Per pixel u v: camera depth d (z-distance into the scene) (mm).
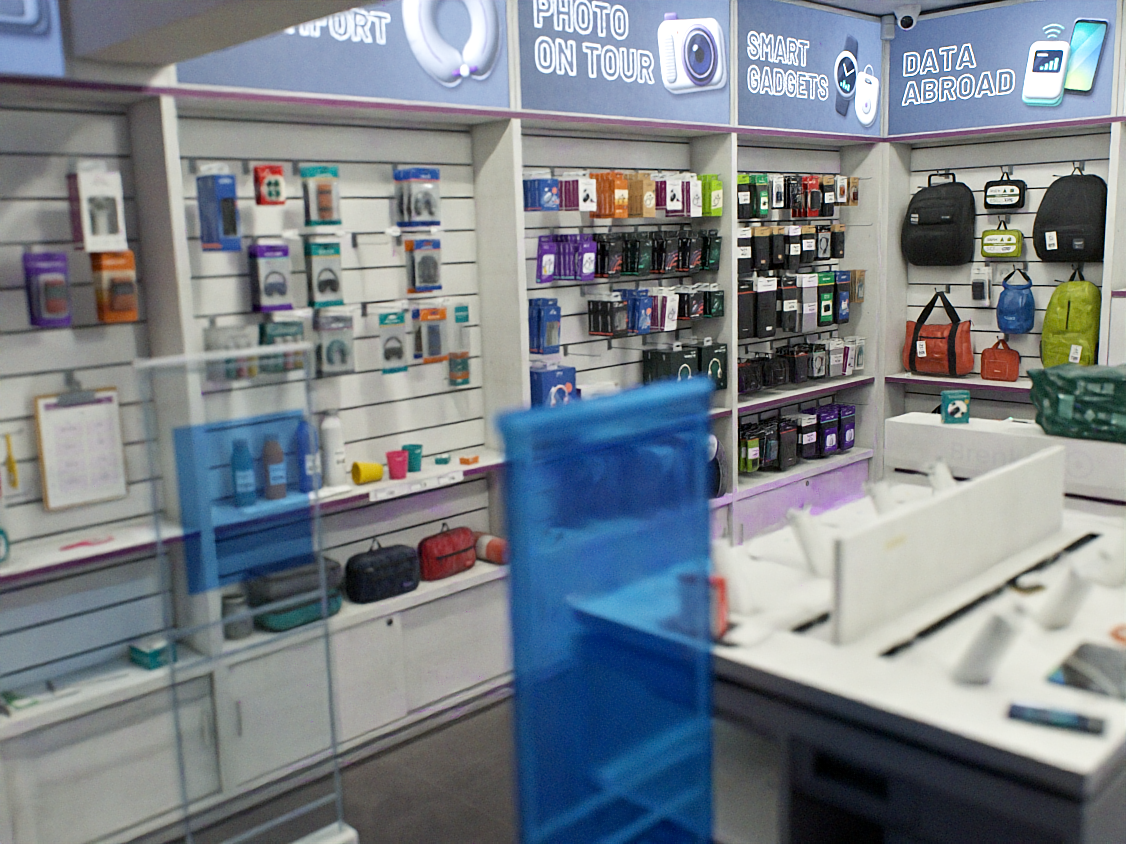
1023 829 1681
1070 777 1611
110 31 2479
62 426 2904
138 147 2955
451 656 3758
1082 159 4926
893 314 5556
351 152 3491
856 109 5186
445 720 3814
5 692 2891
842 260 5595
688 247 4447
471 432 3971
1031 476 2649
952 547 2379
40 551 2856
